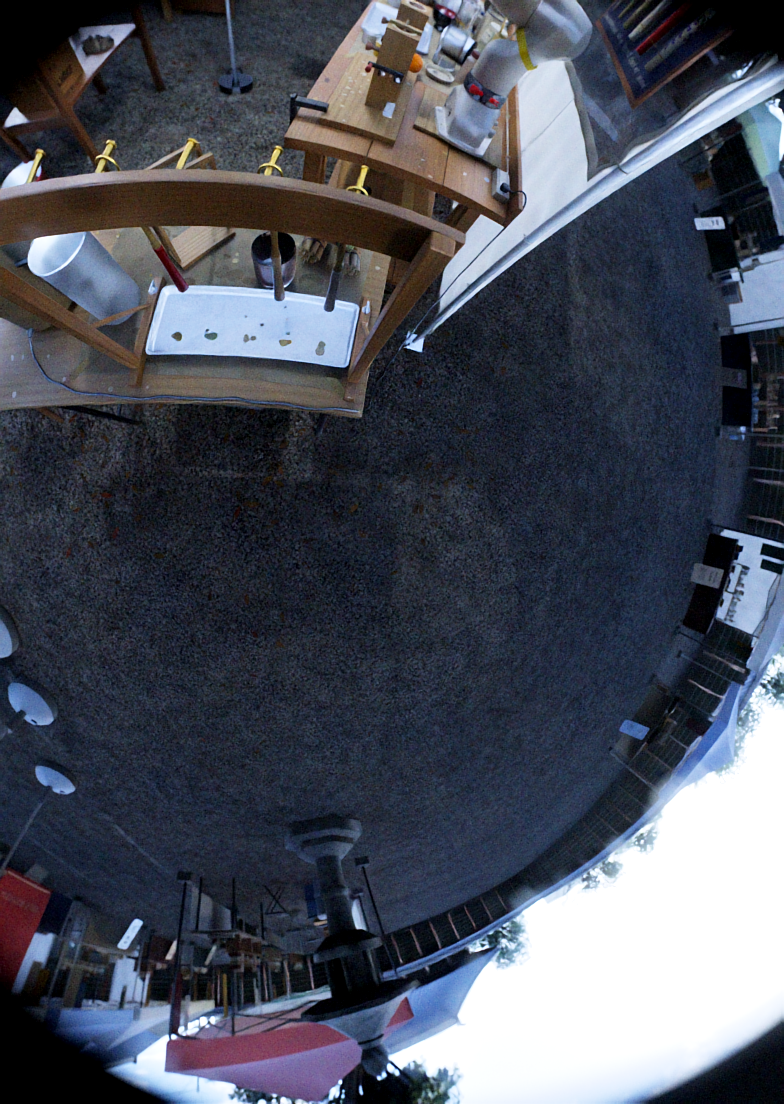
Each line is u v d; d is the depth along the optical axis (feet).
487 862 16.728
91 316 0.862
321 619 4.462
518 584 5.882
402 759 6.173
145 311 0.996
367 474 4.229
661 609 11.063
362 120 0.749
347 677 4.947
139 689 3.410
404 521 4.598
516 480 5.226
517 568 5.760
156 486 3.056
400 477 4.384
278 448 3.629
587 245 4.539
